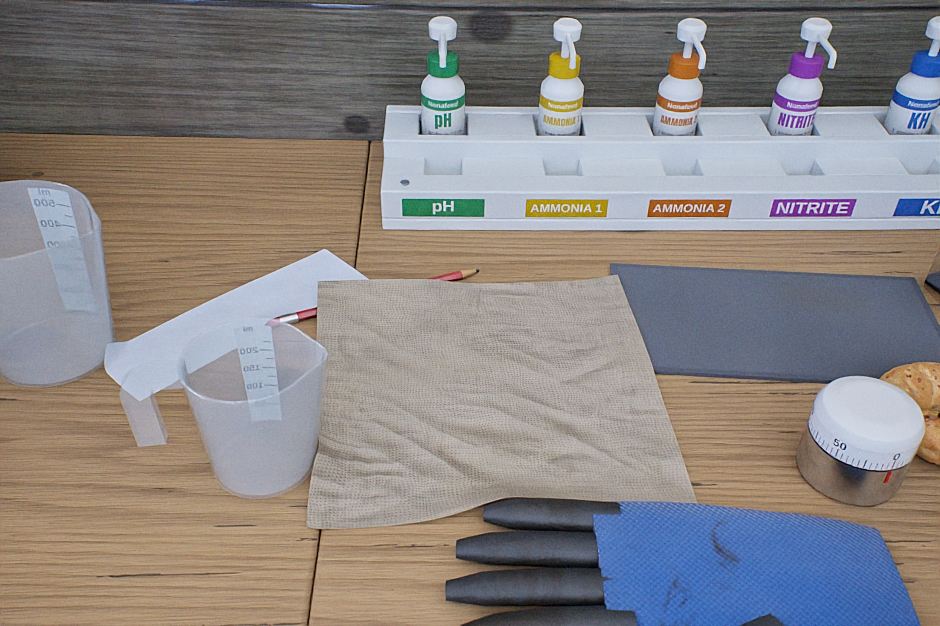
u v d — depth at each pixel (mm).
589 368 675
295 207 835
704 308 729
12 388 648
